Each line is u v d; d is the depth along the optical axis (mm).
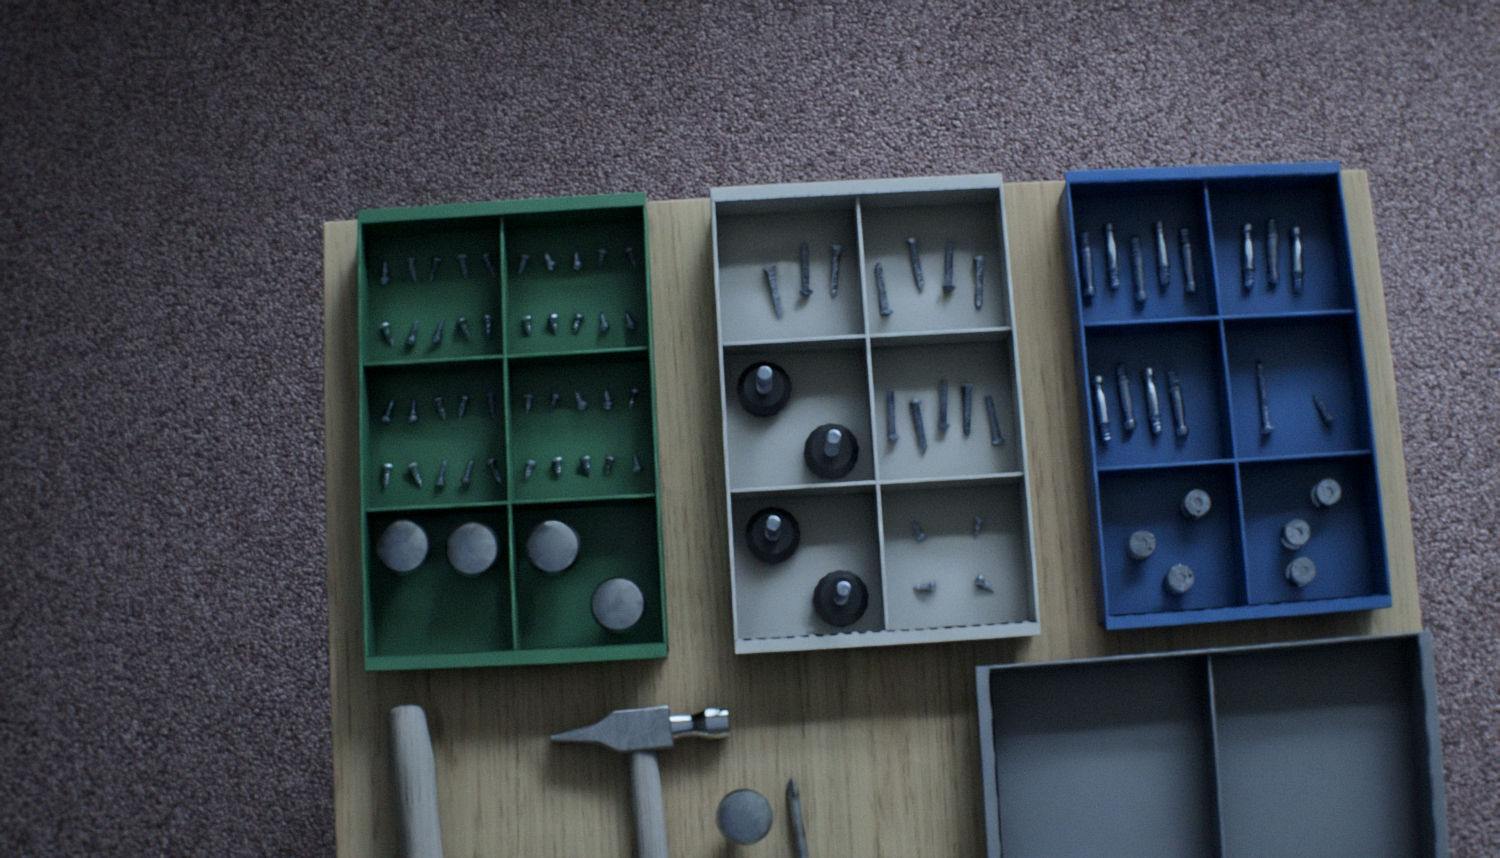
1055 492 1130
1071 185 1142
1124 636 1112
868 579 1116
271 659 1741
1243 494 1128
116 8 1877
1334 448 1134
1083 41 1873
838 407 1137
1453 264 1828
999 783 1092
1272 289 1155
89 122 1850
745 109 1855
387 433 1132
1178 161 1847
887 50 1869
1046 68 1866
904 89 1860
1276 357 1146
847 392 1139
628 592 1088
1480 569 1765
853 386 1140
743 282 1153
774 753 1097
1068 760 1095
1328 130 1856
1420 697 1082
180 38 1869
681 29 1872
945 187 1139
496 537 1098
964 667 1108
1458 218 1838
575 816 1088
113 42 1869
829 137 1849
